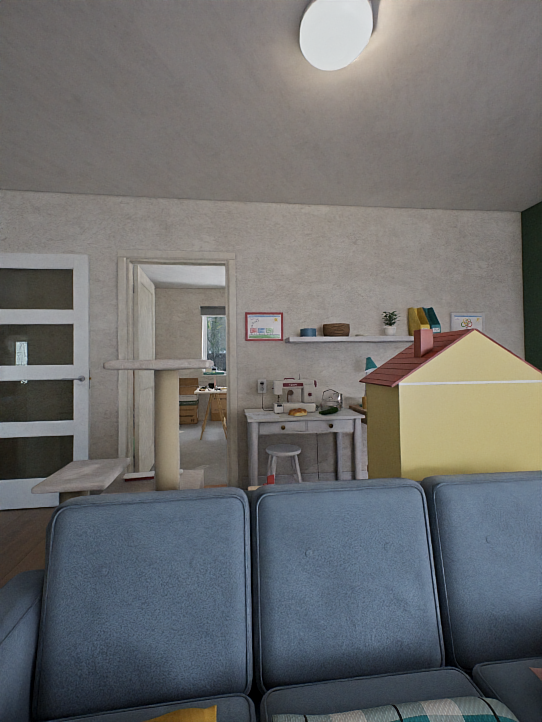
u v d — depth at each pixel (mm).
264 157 2509
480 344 1253
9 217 2945
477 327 3424
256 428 2611
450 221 3436
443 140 2358
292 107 2026
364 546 926
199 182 2843
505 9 1501
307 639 876
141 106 2007
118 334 3012
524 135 2331
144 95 1926
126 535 867
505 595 943
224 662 847
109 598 837
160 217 3095
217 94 1922
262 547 915
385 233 3351
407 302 3362
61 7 1464
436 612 944
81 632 819
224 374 6808
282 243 3225
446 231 3429
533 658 881
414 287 3374
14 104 1993
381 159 2560
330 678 864
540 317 3323
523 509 999
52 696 798
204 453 4363
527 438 1266
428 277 3394
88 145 2358
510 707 759
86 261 2871
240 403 3142
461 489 1003
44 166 2604
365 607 895
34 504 2794
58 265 2852
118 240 3047
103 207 3038
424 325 3132
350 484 984
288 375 3202
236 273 3166
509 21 1554
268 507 932
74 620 824
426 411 1222
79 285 2862
